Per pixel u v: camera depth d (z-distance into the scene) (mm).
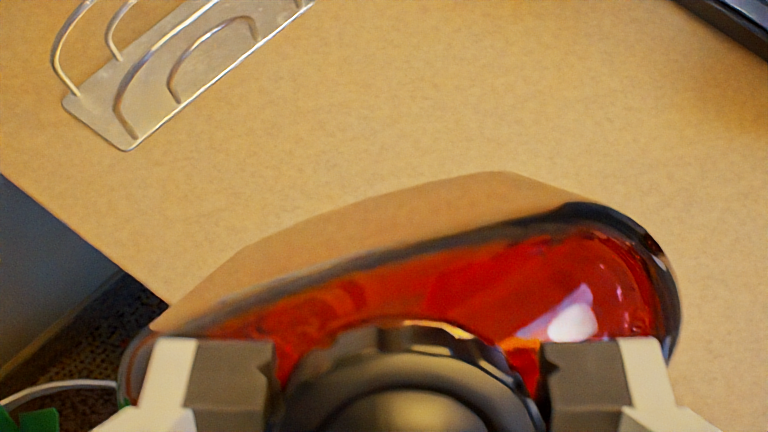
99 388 1253
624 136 665
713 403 621
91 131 672
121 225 656
